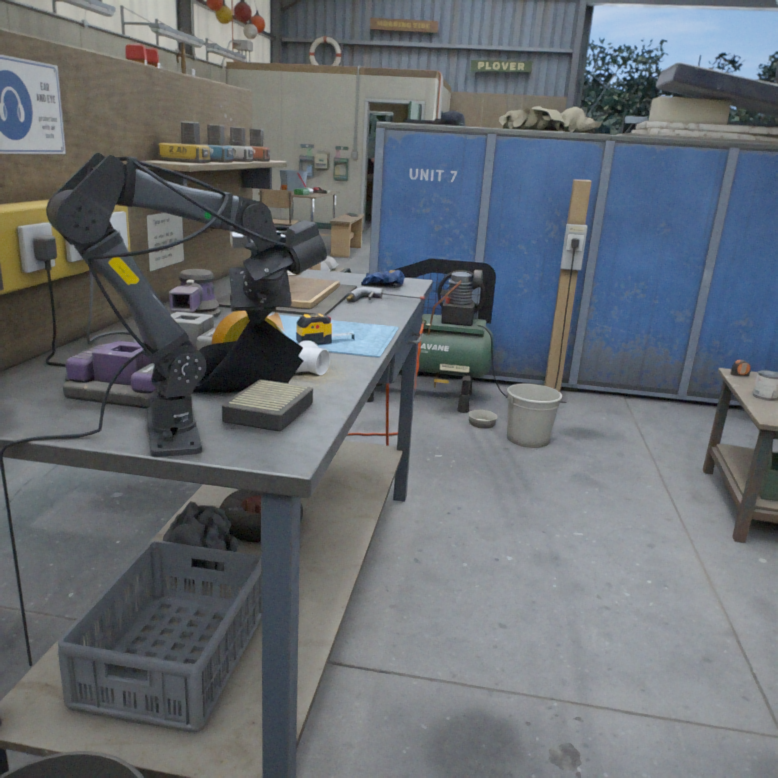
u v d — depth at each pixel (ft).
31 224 4.280
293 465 3.400
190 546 5.643
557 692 6.118
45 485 9.121
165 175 5.931
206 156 6.060
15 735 4.470
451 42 43.261
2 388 4.164
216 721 4.670
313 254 3.744
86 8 22.024
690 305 13.018
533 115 12.962
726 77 12.491
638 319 13.261
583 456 11.009
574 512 9.249
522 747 5.528
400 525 8.673
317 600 5.968
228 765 4.348
